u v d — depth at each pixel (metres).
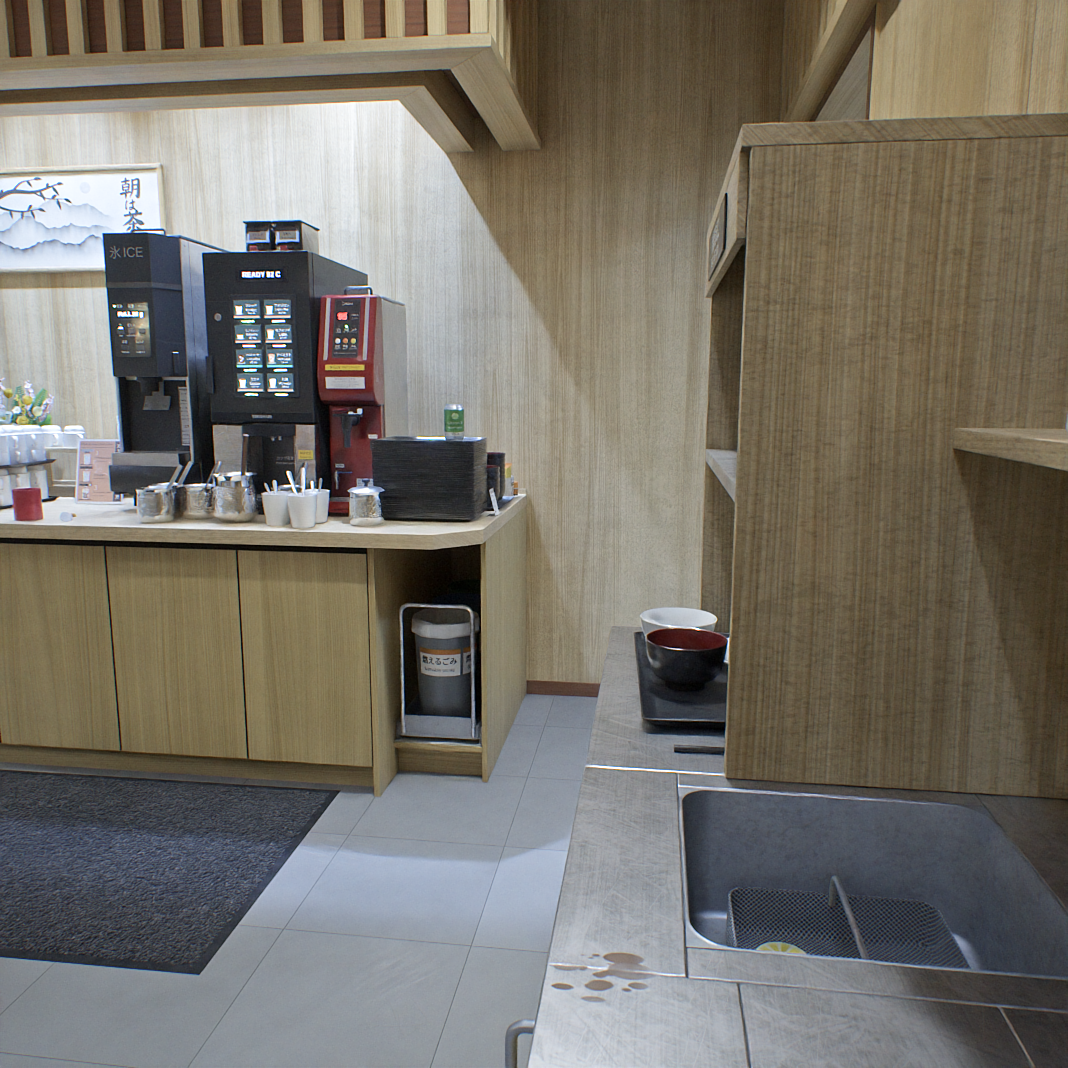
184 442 3.061
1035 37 1.163
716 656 1.163
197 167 3.514
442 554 3.477
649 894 0.718
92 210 3.587
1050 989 0.605
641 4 3.194
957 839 0.876
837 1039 0.558
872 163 0.814
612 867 0.758
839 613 0.887
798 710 0.909
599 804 0.873
